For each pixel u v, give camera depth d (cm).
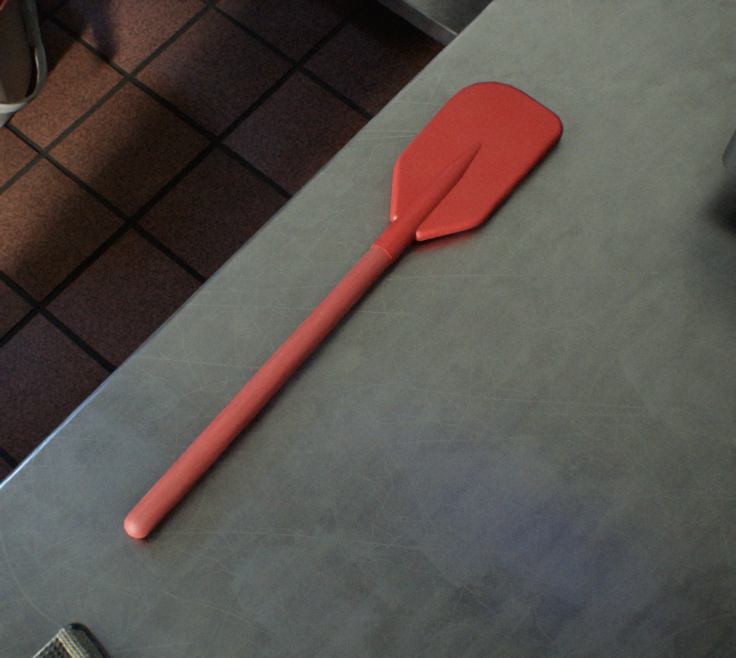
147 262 160.0
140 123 168.8
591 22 62.7
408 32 173.9
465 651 50.0
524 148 58.7
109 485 53.3
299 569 51.6
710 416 53.8
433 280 56.9
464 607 50.7
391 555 51.7
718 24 62.4
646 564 51.3
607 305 56.2
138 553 52.0
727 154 55.5
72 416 54.7
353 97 169.6
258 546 52.0
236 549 52.0
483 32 62.6
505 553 51.6
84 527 52.6
